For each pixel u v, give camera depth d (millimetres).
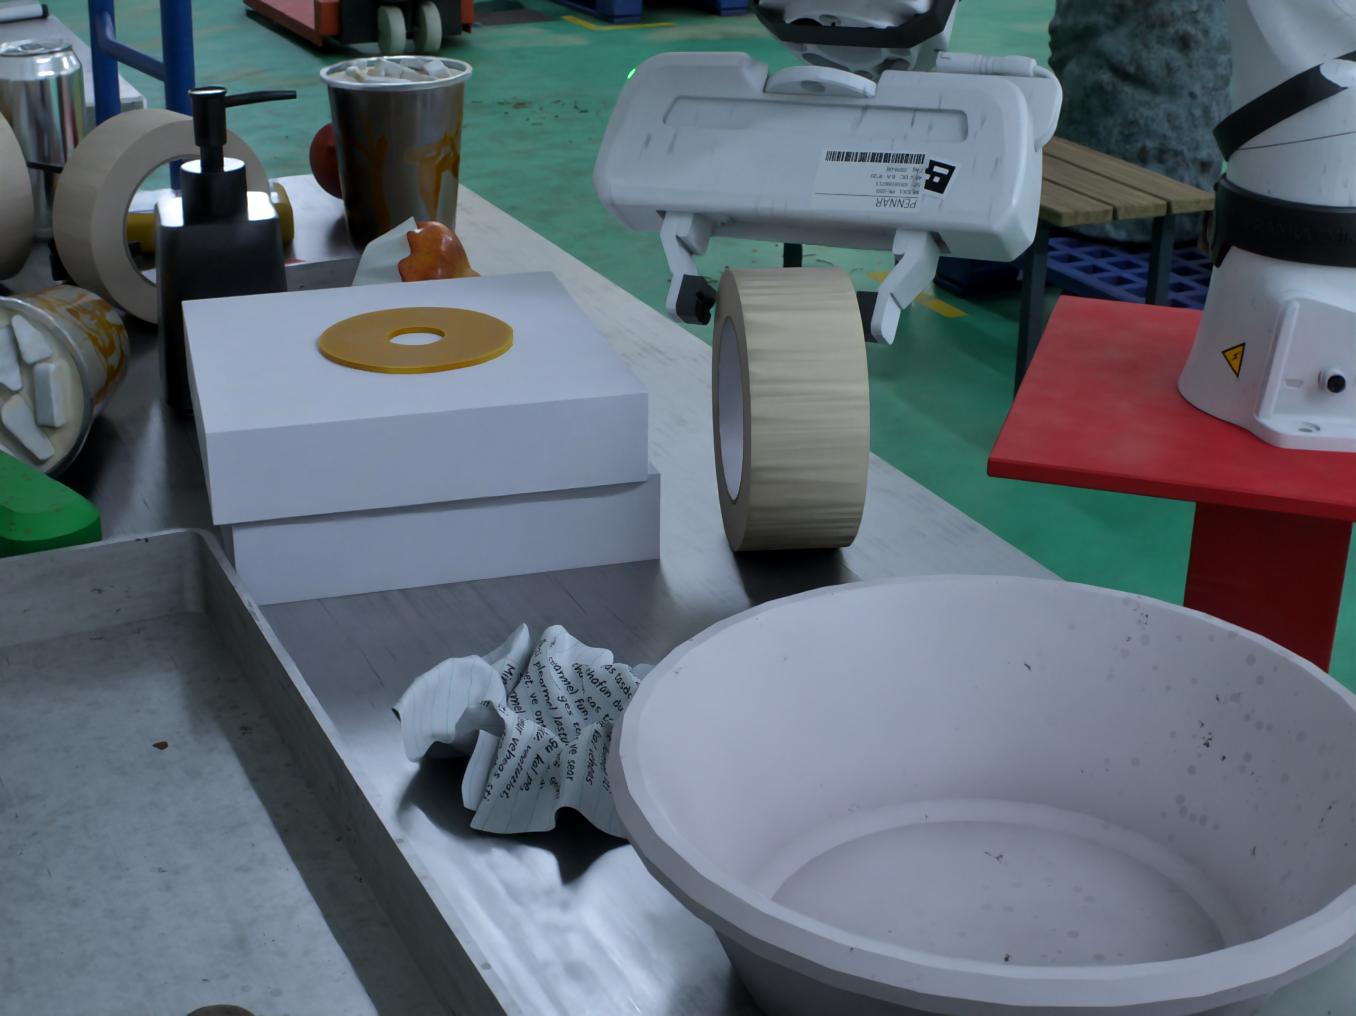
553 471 818
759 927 488
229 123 5576
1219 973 467
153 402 1026
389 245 1012
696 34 6926
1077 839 650
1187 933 601
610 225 4571
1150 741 646
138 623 784
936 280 4164
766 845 631
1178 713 640
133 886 615
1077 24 3827
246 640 729
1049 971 466
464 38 6826
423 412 792
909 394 3555
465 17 6654
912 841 649
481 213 1375
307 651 773
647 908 618
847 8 856
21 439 904
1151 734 646
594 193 4841
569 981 583
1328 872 558
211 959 581
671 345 1117
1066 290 3779
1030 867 635
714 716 620
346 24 6440
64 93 1276
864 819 655
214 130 974
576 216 4641
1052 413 1212
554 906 618
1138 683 649
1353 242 1141
